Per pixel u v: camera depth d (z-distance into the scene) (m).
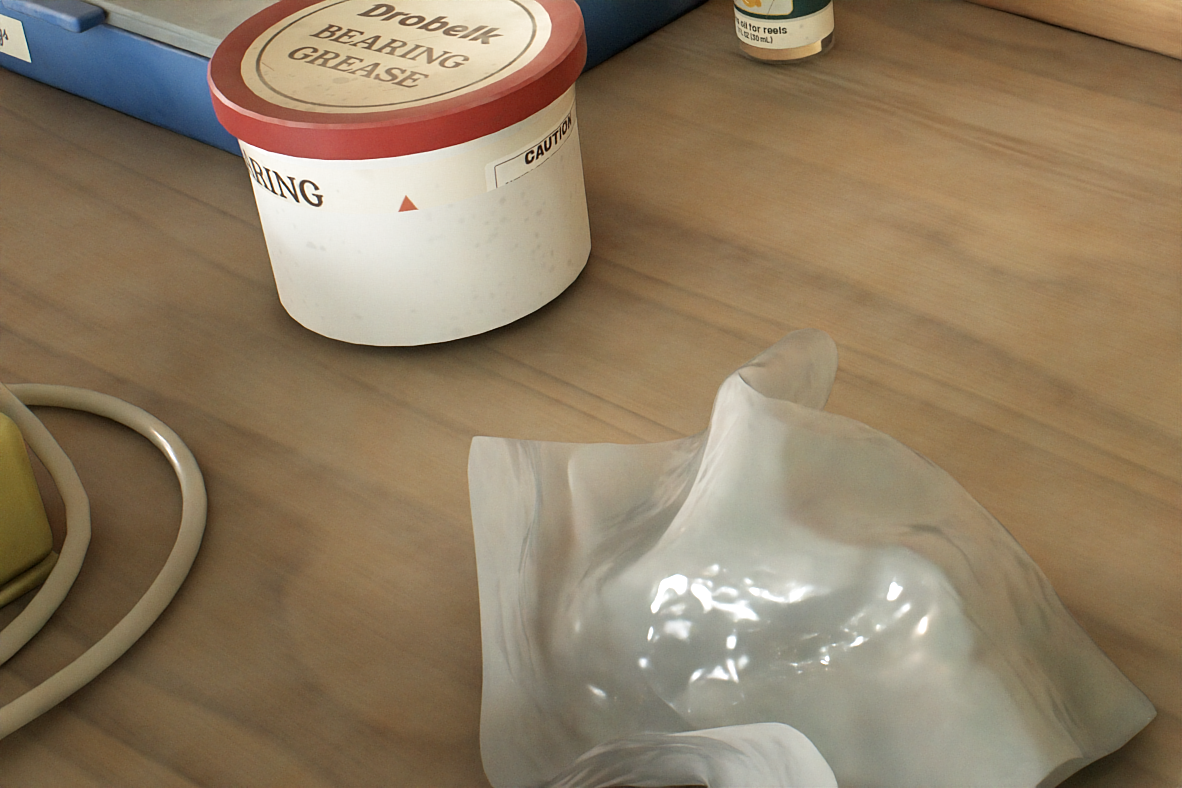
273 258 0.592
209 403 0.566
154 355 0.588
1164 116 0.696
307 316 0.588
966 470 0.532
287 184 0.564
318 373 0.578
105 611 0.491
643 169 0.676
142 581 0.500
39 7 0.700
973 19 0.766
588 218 0.649
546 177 0.587
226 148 0.690
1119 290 0.604
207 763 0.446
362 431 0.554
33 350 0.591
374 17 0.607
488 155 0.566
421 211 0.564
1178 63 0.730
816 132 0.694
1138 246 0.625
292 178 0.562
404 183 0.558
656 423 0.554
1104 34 0.745
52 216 0.660
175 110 0.698
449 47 0.587
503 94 0.559
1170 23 0.726
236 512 0.524
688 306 0.603
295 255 0.578
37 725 0.456
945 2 0.780
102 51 0.709
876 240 0.632
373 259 0.569
